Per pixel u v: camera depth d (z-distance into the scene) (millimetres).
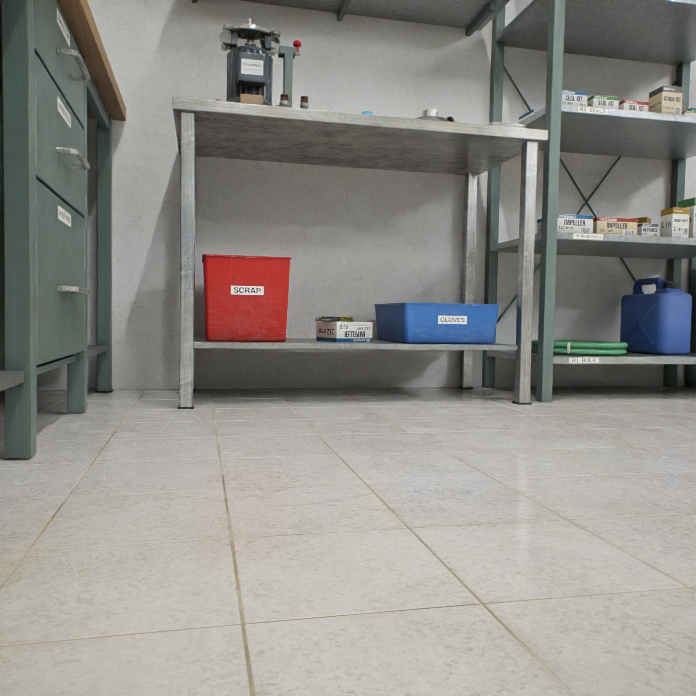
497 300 2427
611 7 2082
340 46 2258
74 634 507
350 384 2316
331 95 2258
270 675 452
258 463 1100
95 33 1486
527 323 1933
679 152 2433
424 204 2349
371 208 2306
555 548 715
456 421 1593
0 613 541
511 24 2226
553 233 1983
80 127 1525
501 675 458
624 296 2394
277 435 1364
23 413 1093
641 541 744
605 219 2083
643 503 901
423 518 813
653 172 2548
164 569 637
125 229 2128
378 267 2321
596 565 668
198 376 2199
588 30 2246
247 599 573
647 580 633
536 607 567
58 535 730
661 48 2386
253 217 2217
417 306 1909
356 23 2266
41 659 470
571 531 774
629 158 2522
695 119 2076
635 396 2213
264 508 843
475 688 441
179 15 2137
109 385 2061
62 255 1333
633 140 2281
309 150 2058
